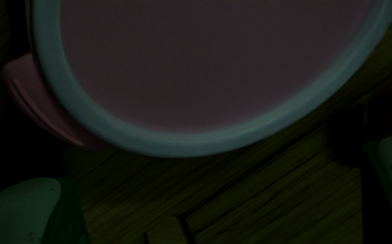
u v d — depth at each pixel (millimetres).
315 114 347
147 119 252
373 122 296
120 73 235
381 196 108
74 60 224
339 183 324
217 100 260
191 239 353
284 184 338
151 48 234
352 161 327
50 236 108
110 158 321
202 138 262
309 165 337
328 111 349
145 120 252
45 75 216
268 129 270
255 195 343
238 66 254
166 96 249
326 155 336
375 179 112
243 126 269
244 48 250
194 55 243
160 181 340
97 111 233
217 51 246
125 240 356
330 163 332
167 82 245
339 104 348
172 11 228
